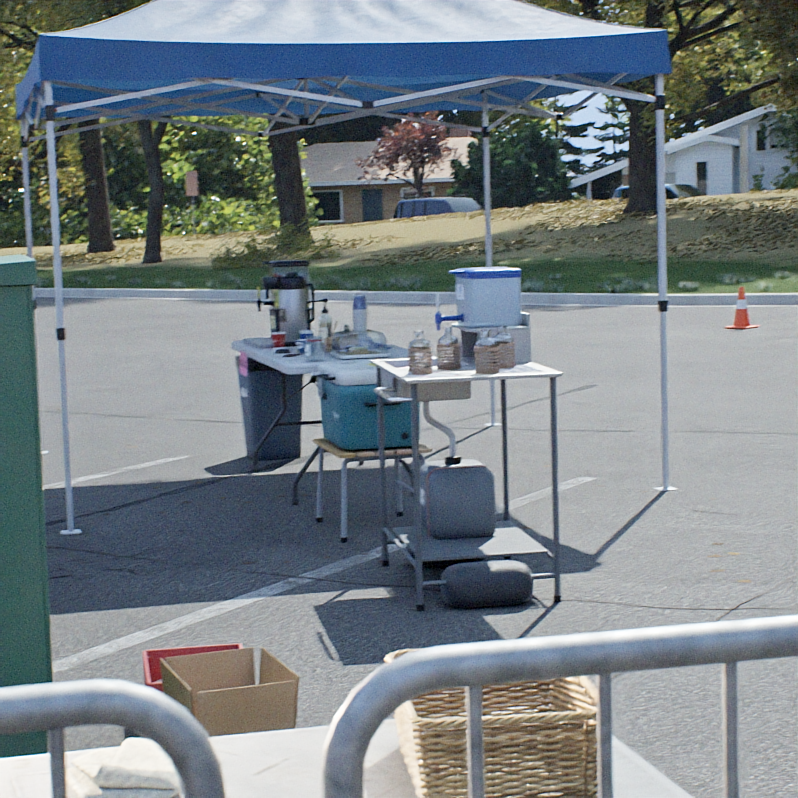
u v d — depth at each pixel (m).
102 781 2.243
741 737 4.906
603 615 6.405
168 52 8.307
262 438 10.220
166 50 8.304
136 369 17.345
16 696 1.441
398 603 6.704
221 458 10.837
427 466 7.170
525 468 10.033
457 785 2.141
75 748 4.998
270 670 4.862
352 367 8.123
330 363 8.373
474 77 11.790
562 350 18.006
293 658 5.928
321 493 8.483
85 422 12.976
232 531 8.334
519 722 2.130
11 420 4.410
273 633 6.289
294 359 8.955
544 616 6.419
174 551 7.883
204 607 6.740
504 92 11.535
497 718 2.129
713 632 1.584
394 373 6.728
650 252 31.831
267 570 7.400
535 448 10.842
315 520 8.560
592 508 8.652
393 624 6.368
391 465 10.315
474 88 10.262
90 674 5.803
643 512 8.497
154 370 17.169
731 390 13.764
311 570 7.372
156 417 13.154
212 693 4.530
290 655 5.970
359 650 6.008
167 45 8.304
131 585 7.185
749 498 8.798
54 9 47.302
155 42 8.289
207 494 9.460
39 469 4.438
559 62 8.761
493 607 6.588
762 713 5.127
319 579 7.186
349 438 7.961
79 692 1.452
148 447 11.460
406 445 8.028
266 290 9.821
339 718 1.522
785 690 5.359
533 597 6.734
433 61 8.620
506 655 1.539
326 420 8.294
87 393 15.120
